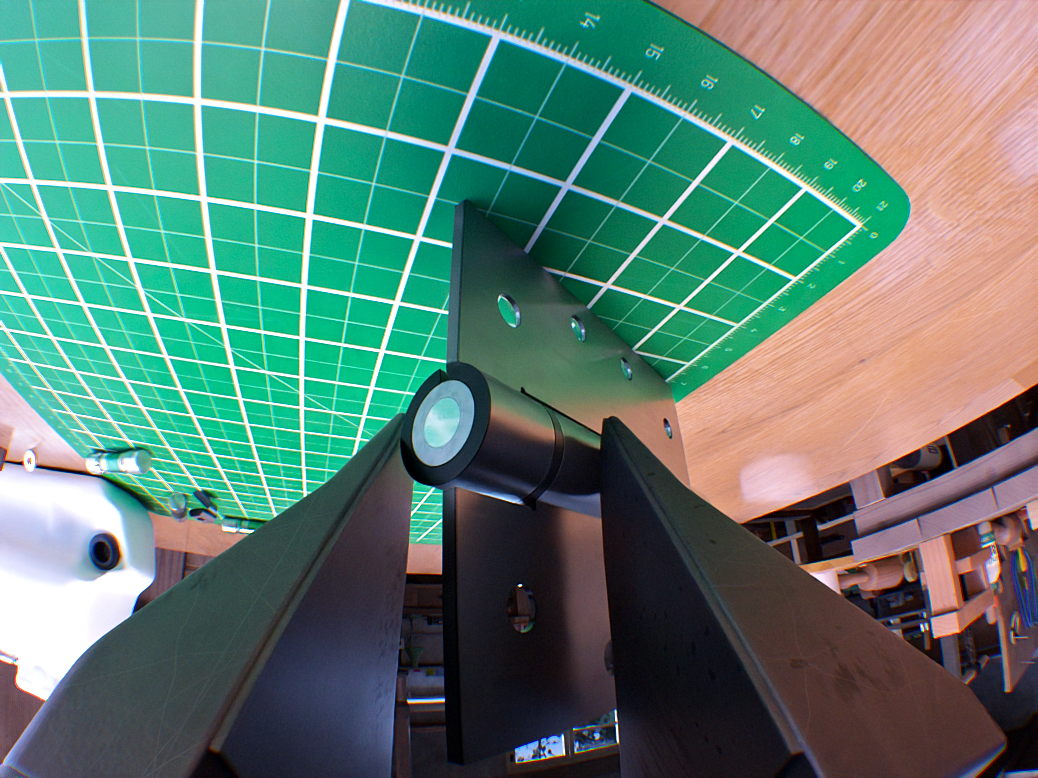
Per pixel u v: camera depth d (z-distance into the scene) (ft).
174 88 0.202
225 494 0.927
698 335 0.486
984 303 0.454
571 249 0.367
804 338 0.519
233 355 0.459
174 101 0.209
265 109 0.232
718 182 0.309
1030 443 1.401
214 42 0.185
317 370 0.500
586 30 0.212
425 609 9.679
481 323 0.283
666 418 0.526
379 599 0.220
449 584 0.202
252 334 0.431
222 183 0.273
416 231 0.338
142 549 0.886
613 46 0.221
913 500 1.977
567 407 0.338
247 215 0.302
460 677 0.181
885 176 0.291
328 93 0.231
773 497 1.294
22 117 0.170
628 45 0.220
